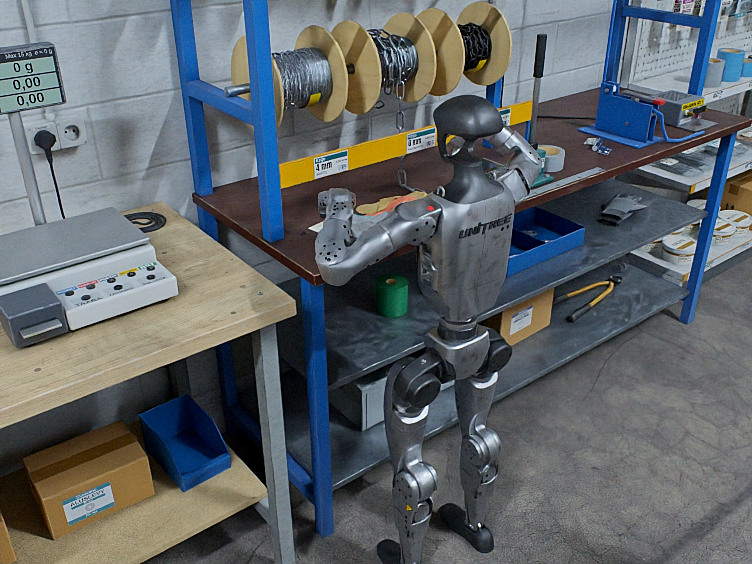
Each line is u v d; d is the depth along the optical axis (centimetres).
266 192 181.6
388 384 178.1
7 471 215.3
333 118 199.6
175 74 200.7
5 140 180.8
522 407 273.1
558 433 260.6
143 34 191.4
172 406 220.8
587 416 268.5
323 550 216.7
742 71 329.1
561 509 230.1
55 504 186.7
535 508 230.5
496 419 267.3
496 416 268.7
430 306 171.2
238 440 258.0
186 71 197.6
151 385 234.7
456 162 155.0
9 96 156.8
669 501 232.8
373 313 231.1
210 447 220.6
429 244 159.7
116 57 189.4
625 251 268.6
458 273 159.1
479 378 190.9
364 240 148.6
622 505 231.4
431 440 257.7
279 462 187.7
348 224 156.2
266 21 164.0
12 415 133.0
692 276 311.6
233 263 178.6
